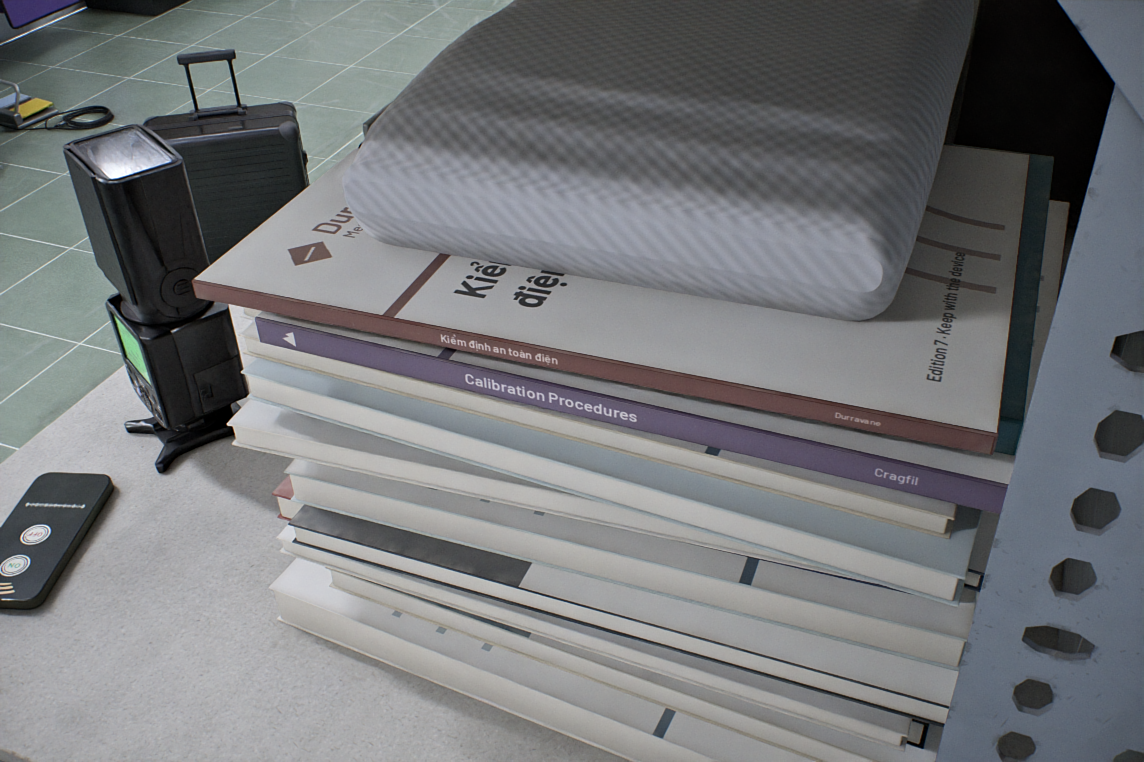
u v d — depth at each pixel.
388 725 0.522
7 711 0.535
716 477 0.408
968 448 0.348
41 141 4.042
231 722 0.526
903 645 0.428
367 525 0.499
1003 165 0.492
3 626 0.579
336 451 0.469
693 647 0.447
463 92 0.443
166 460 0.675
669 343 0.387
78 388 2.794
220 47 4.796
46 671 0.554
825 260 0.375
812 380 0.367
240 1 5.308
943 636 0.418
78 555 0.620
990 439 0.343
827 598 0.432
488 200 0.410
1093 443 0.208
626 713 0.494
